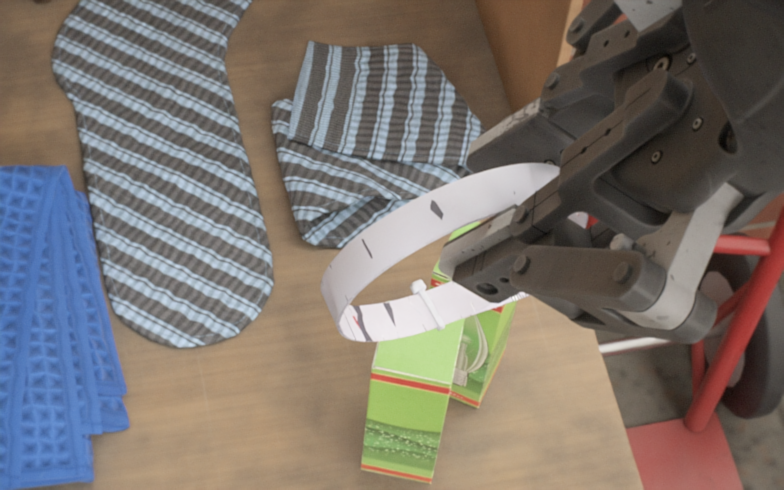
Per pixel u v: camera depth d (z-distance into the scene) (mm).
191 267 839
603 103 425
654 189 356
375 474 780
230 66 926
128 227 851
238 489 770
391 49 928
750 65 319
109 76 911
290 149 874
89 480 762
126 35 931
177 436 785
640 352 1668
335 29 948
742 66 320
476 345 755
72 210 830
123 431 784
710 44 325
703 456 1590
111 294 826
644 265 339
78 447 758
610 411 809
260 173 882
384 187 864
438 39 949
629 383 1645
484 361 764
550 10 808
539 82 850
